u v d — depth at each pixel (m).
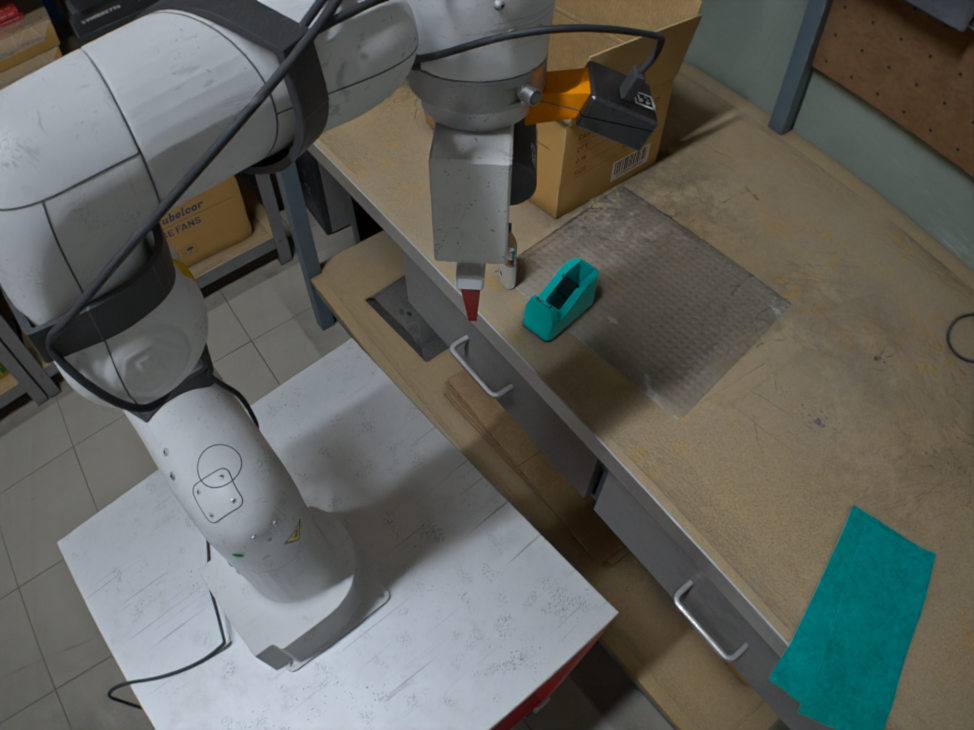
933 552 0.630
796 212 0.941
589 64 0.365
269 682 0.610
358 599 0.633
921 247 0.909
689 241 0.900
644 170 0.985
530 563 0.682
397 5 0.254
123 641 0.624
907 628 0.587
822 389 0.764
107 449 1.680
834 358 0.790
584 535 1.294
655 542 0.774
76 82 0.201
